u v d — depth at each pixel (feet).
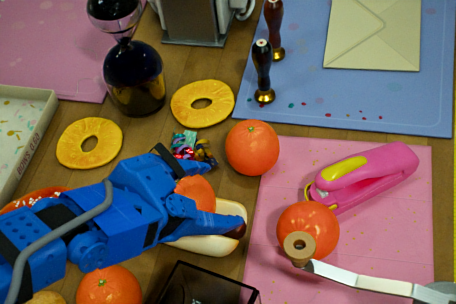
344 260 2.078
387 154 2.149
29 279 1.342
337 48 2.657
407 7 2.762
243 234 2.037
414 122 2.387
